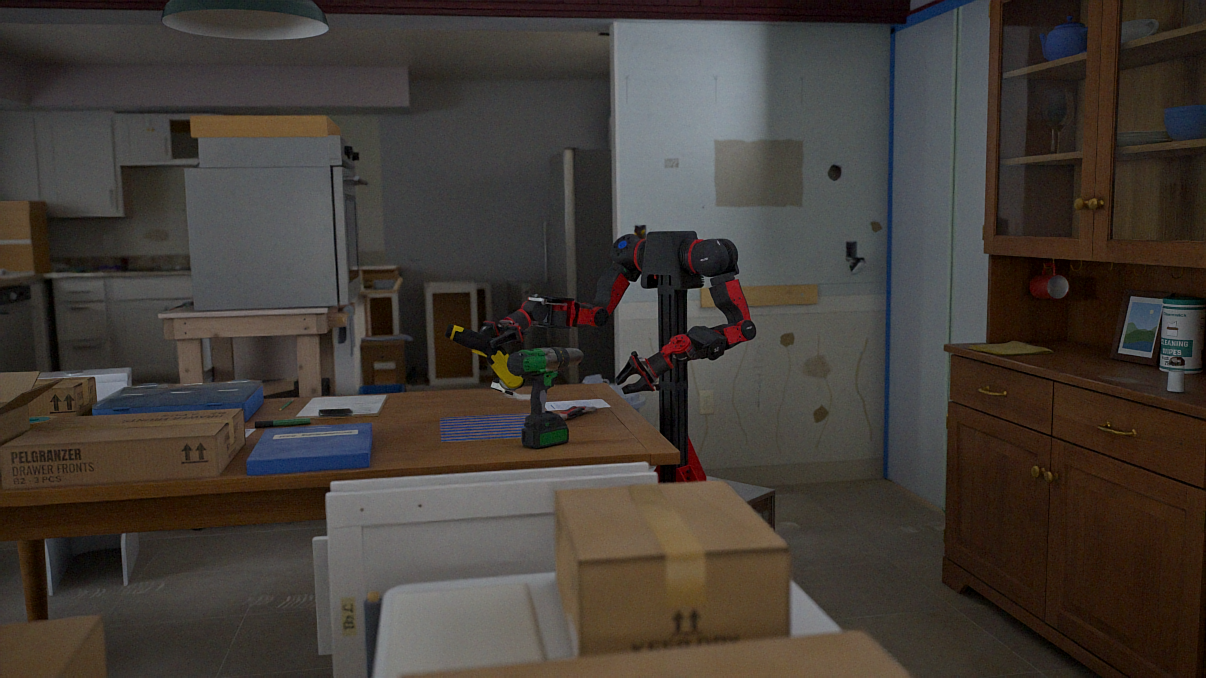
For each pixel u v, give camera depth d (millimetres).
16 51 6420
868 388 4719
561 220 7067
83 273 7126
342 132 7965
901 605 3239
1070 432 2705
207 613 3273
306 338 4144
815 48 4479
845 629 3061
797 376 4647
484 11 4037
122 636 3102
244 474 2082
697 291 4511
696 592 1199
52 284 7320
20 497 1980
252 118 4013
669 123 4399
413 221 8146
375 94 7327
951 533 3359
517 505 1696
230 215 4025
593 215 6874
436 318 7897
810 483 4714
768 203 4524
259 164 4022
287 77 7204
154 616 3256
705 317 4532
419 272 8202
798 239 4569
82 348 7195
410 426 2535
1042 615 2864
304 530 4133
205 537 4063
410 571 1676
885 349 4696
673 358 2840
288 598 3391
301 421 2573
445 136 8113
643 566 1185
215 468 2066
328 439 2255
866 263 4643
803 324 4622
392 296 7560
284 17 2522
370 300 8123
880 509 4284
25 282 6837
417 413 2703
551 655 1243
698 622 1204
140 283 7215
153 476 2045
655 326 4495
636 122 4372
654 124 4387
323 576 1968
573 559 1208
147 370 7290
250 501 2171
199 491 2041
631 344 4484
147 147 7422
